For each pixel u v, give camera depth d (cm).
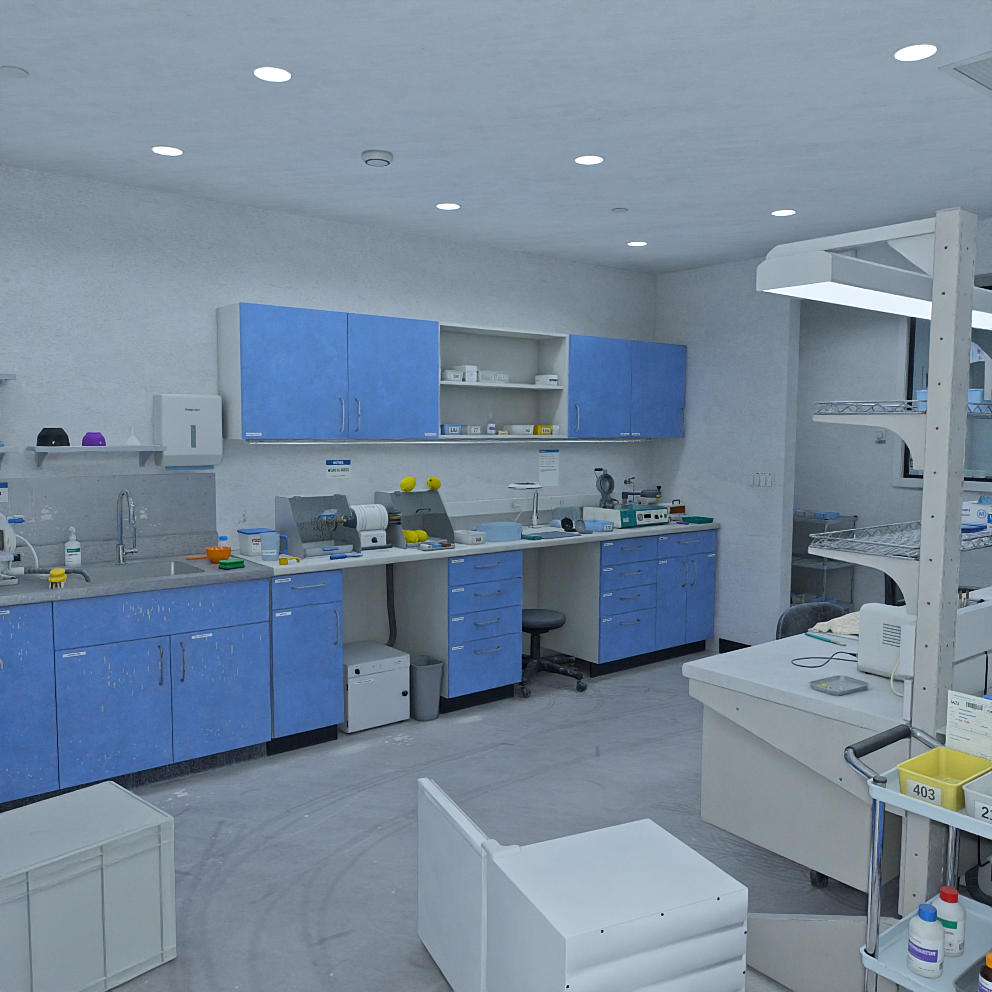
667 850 215.0
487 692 489.1
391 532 464.5
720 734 258.6
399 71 271.1
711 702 254.9
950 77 272.6
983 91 282.4
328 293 470.1
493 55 258.9
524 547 486.1
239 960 253.1
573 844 217.7
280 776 385.6
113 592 350.1
